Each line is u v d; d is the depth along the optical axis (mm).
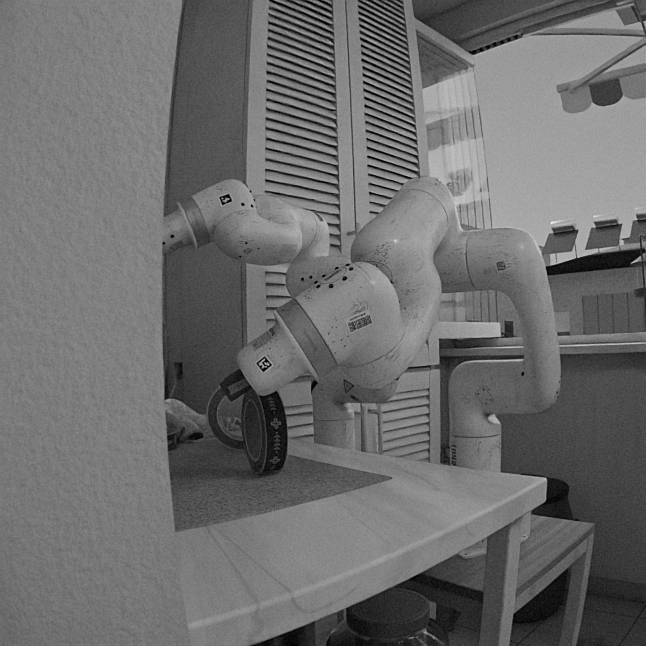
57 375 175
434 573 655
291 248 823
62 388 176
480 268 643
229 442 756
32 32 163
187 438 842
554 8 1827
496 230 643
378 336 492
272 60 1186
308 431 1213
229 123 1186
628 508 1618
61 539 169
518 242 619
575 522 780
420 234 565
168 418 840
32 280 169
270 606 289
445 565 679
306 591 308
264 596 295
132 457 193
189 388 1314
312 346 476
